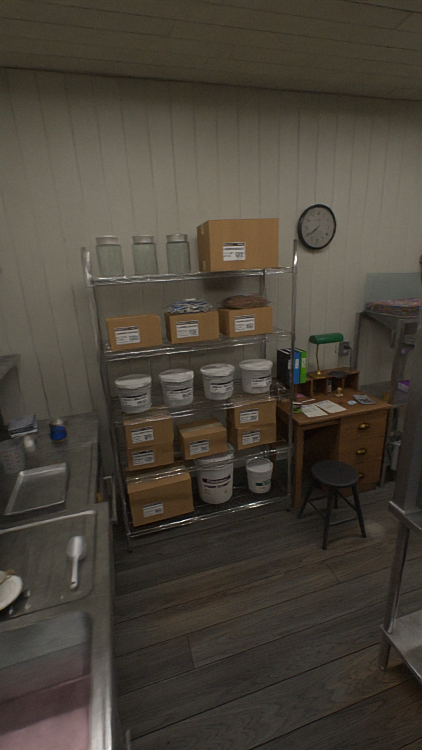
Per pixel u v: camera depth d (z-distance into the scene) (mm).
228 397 2227
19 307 2064
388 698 1437
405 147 2453
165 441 2195
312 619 1770
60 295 2107
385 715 1384
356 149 2358
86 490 1510
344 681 1503
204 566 2118
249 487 2576
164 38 1584
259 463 2572
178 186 2115
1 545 1176
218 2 1386
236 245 1925
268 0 1389
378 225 2573
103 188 2006
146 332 1964
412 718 1371
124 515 2157
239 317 2088
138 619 1819
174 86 1958
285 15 1481
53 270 2057
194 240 2234
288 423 2490
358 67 1916
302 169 2295
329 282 2597
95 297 2133
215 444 2309
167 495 2280
